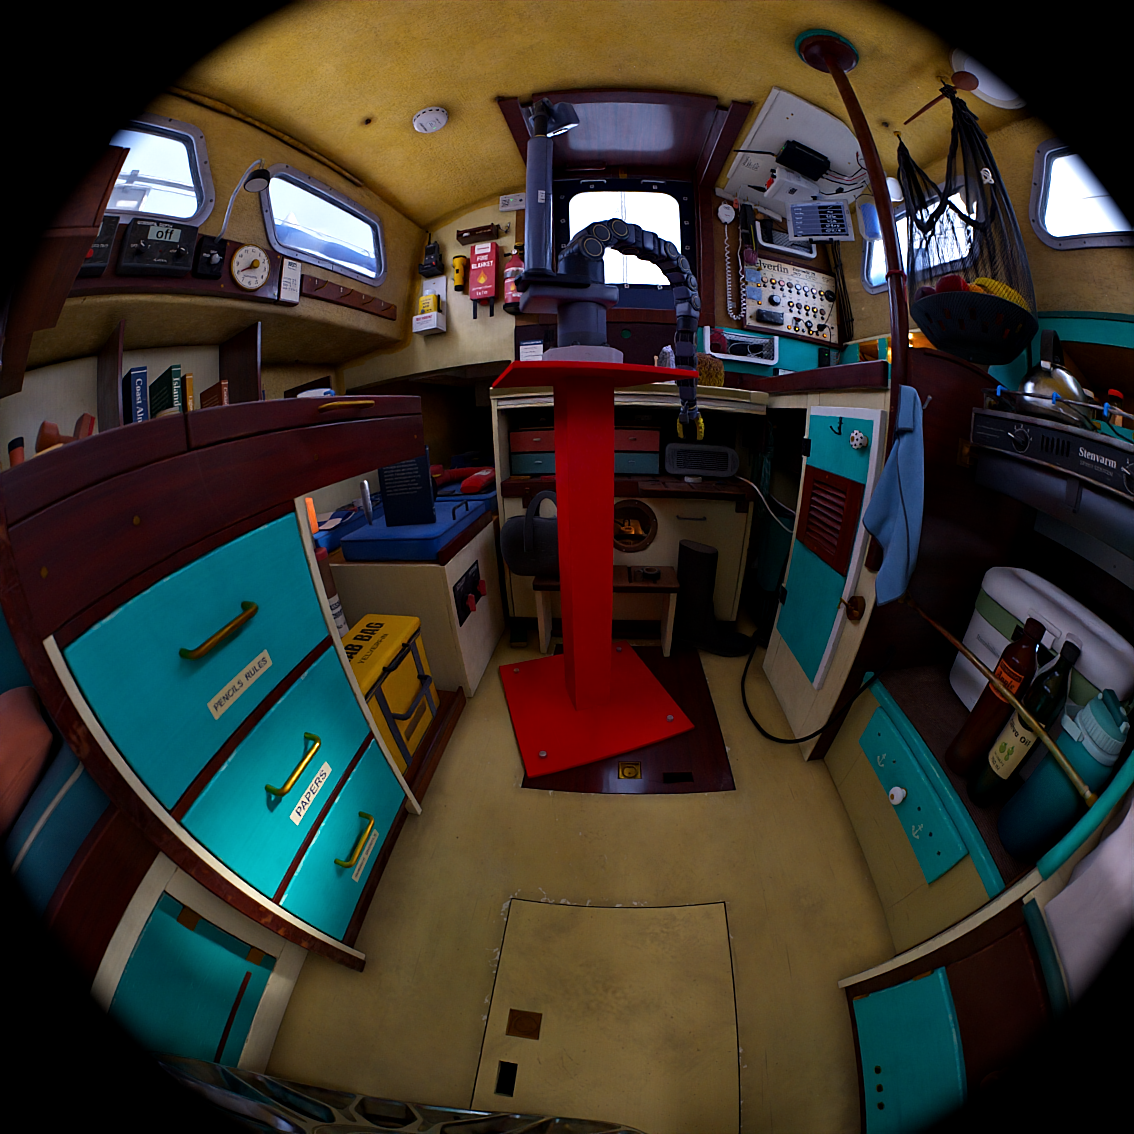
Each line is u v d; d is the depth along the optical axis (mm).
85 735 75
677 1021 283
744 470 1400
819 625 758
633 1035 267
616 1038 263
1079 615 249
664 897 513
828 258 949
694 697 1033
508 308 1126
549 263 525
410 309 1187
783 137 447
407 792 630
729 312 1120
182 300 293
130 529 146
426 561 896
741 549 1209
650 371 570
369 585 905
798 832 595
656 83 353
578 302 587
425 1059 187
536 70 303
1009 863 171
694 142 663
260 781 284
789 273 1007
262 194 305
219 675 254
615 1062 220
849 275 885
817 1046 166
